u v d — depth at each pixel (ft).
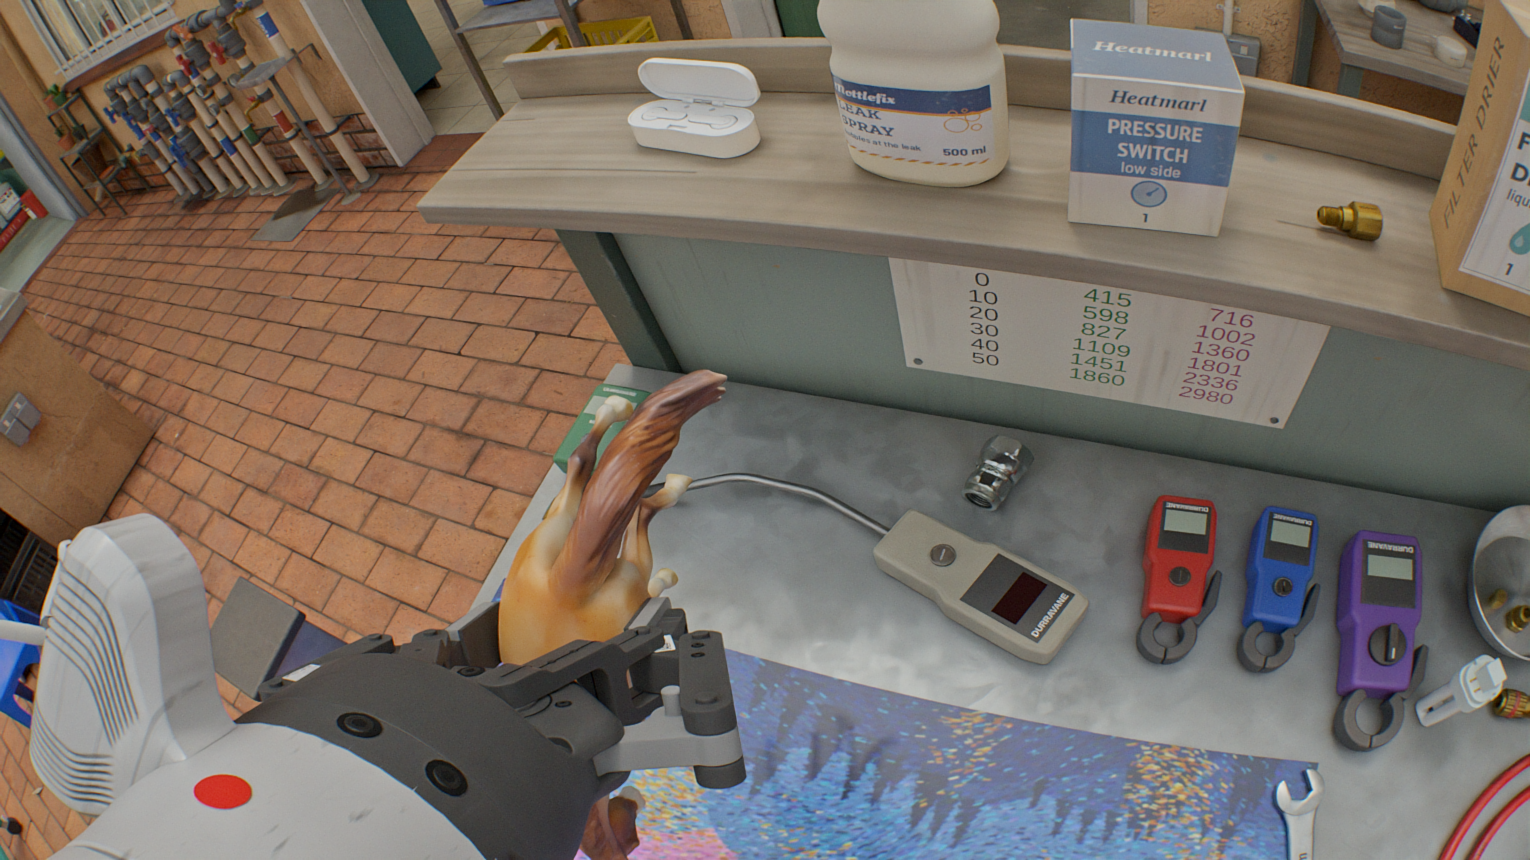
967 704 1.732
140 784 0.285
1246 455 1.979
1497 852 1.073
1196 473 1.963
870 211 1.332
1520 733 1.246
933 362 2.120
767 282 2.076
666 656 0.745
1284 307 1.099
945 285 1.852
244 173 10.236
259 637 1.673
